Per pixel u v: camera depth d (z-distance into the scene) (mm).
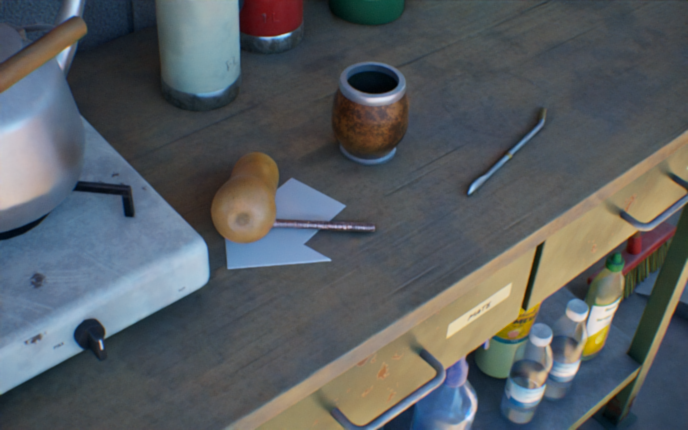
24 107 673
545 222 908
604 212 1085
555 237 1023
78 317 707
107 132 983
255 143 979
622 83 1106
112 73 1068
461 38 1162
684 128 1043
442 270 851
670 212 1134
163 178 930
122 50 1106
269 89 1056
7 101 667
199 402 727
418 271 849
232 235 805
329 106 1036
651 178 1135
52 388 727
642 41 1186
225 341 776
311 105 1036
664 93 1095
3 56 671
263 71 1083
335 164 959
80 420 706
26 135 677
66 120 718
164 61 995
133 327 781
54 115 700
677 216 2274
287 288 825
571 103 1066
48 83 698
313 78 1077
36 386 727
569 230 1040
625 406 1733
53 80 704
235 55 1004
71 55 783
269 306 808
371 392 923
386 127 920
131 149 962
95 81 1054
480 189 941
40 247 749
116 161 837
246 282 828
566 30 1194
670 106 1075
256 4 1067
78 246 752
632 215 1159
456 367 1285
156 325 784
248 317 797
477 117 1035
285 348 773
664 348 1943
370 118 911
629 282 2033
